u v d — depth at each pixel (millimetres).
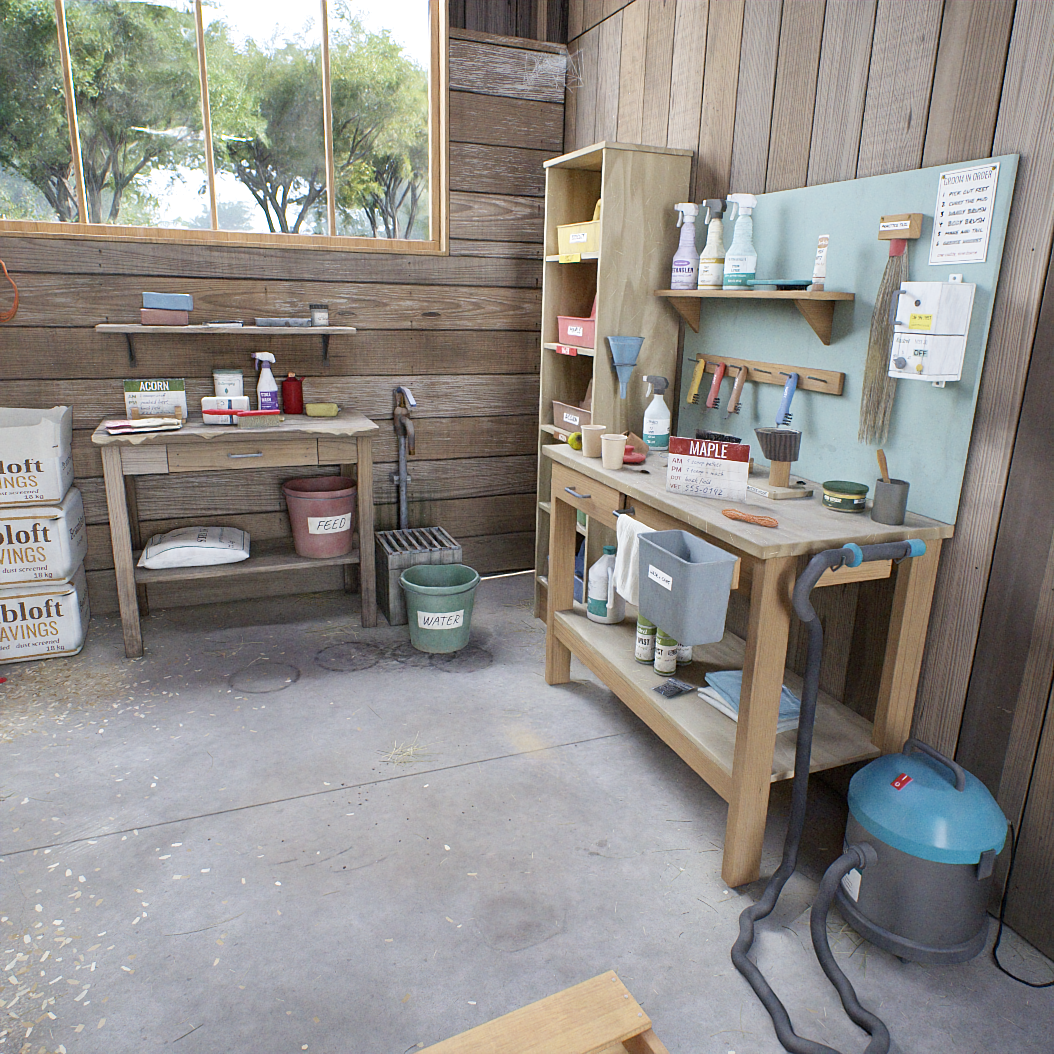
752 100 2444
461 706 2786
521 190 3655
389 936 1785
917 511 1972
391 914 1848
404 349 3645
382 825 2155
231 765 2407
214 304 3307
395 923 1822
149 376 3287
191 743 2517
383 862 2016
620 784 2365
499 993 1647
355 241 3520
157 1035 1535
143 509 3410
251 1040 1530
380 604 3591
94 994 1620
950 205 1819
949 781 1705
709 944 1787
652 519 2175
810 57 2208
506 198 3641
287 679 2943
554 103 3631
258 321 3245
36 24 12247
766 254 2415
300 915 1838
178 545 3167
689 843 2116
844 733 2112
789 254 2322
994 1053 1544
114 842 2062
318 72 21202
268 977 1670
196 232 3283
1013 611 1772
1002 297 1740
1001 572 1792
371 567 3350
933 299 1759
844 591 2248
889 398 2002
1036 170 1649
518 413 3932
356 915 1842
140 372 3271
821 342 2231
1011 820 1818
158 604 3535
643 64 2997
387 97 21391
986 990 1686
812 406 2283
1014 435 1742
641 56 3005
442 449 3836
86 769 2368
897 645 1962
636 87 3055
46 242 3040
